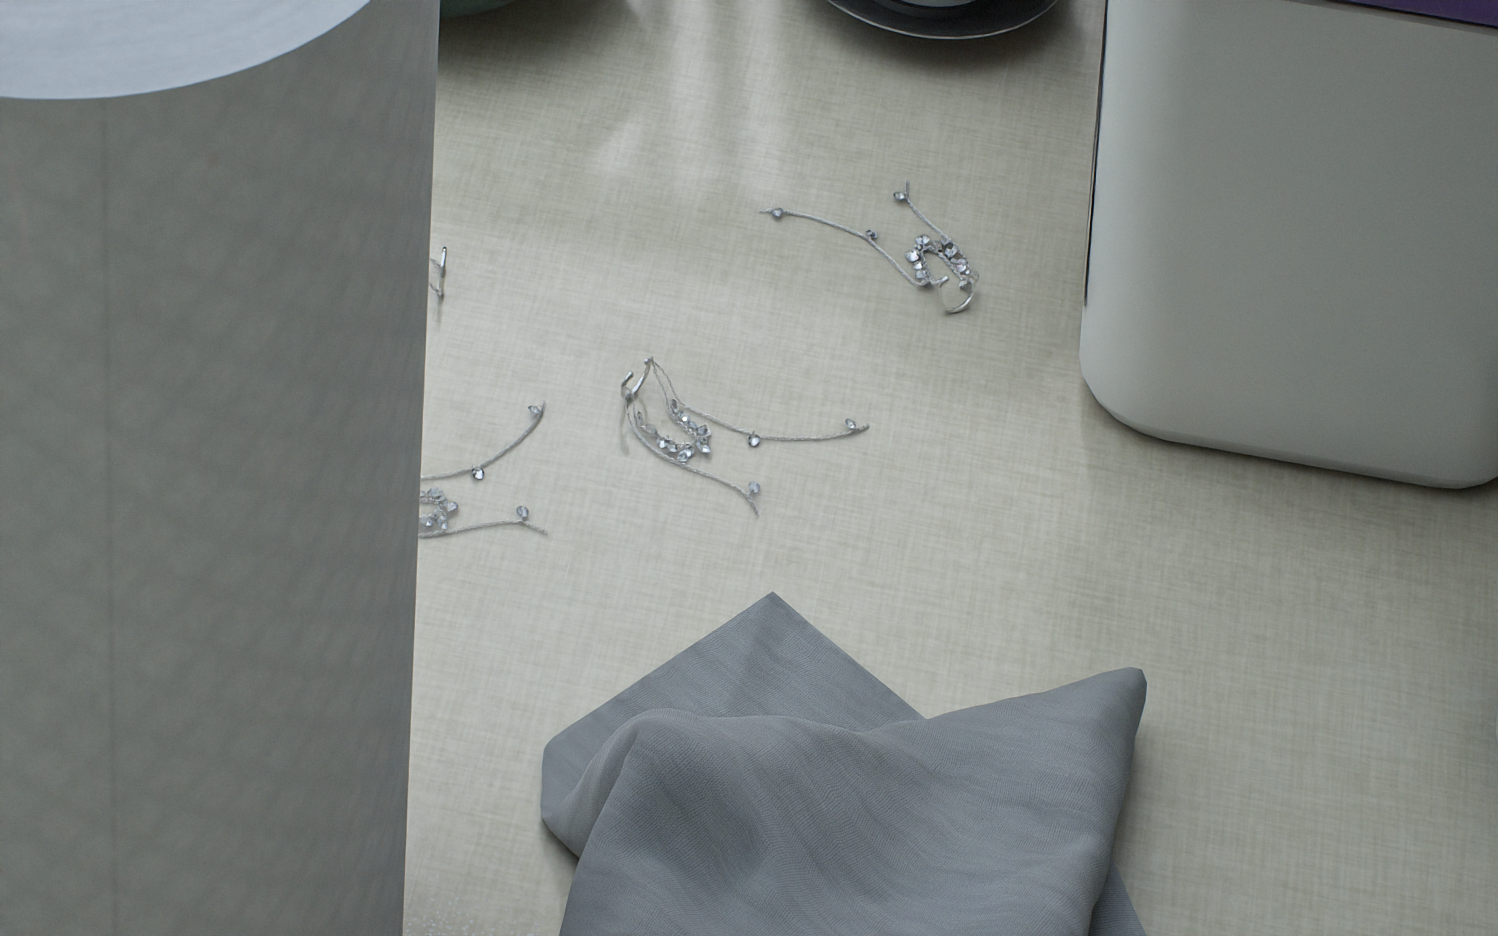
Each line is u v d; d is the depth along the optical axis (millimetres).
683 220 984
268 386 649
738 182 997
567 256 971
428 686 865
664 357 948
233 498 656
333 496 674
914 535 913
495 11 1037
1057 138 1021
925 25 1037
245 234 629
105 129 607
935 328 964
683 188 993
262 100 617
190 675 672
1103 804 833
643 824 794
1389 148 881
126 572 655
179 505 651
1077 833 827
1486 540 929
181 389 639
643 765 798
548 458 920
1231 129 884
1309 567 917
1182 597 906
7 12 616
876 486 923
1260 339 917
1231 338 918
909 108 1024
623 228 980
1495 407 920
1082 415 947
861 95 1026
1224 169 891
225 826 695
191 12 620
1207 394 928
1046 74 1040
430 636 876
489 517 904
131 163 612
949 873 822
